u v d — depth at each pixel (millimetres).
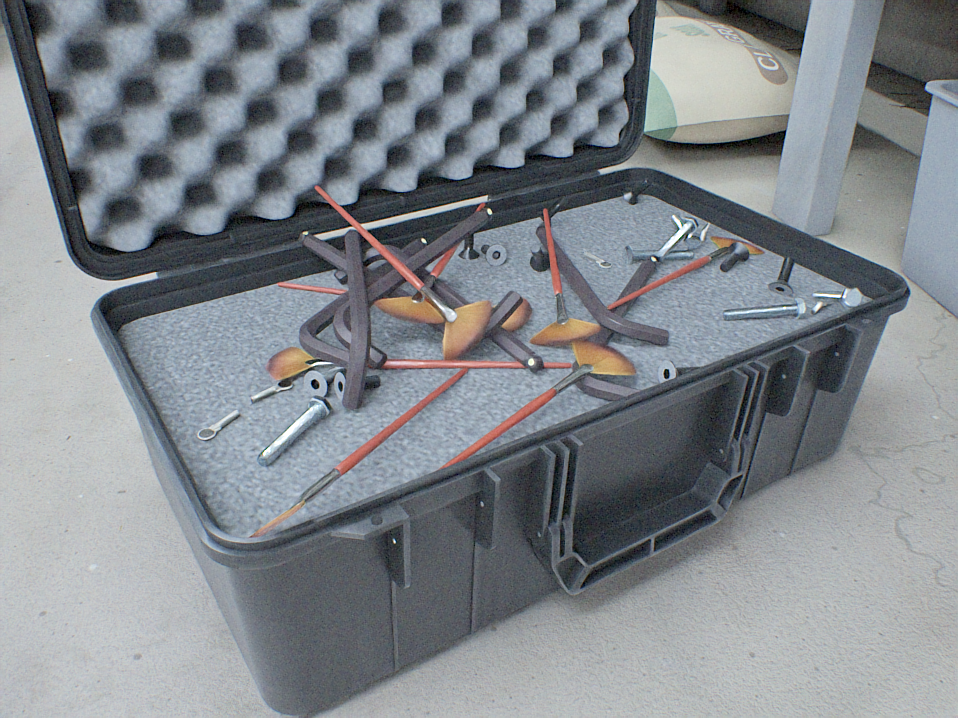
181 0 542
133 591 555
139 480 647
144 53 542
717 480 548
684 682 497
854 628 531
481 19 660
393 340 571
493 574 496
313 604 424
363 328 491
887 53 1684
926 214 886
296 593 414
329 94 639
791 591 556
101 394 744
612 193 784
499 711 481
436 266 601
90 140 561
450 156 716
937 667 506
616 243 703
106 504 625
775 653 515
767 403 567
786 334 535
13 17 499
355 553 422
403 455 468
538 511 469
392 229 681
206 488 445
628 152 801
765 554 584
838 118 954
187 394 517
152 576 566
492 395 517
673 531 547
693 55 1219
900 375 773
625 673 502
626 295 602
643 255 666
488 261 663
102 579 563
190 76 568
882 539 597
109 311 581
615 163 793
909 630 530
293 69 618
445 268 663
